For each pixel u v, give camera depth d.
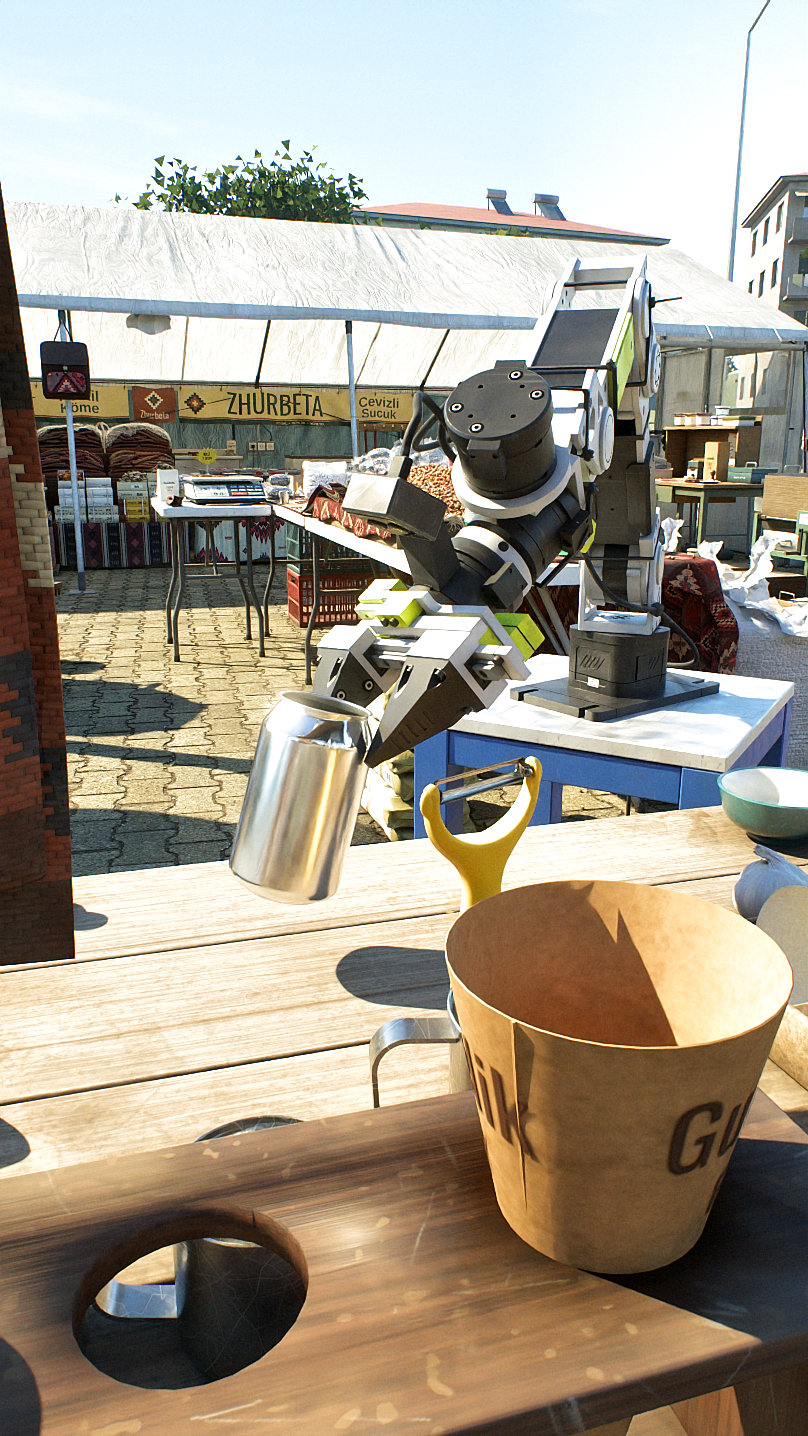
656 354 0.876
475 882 0.463
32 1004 0.560
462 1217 0.235
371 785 2.834
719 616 2.658
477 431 0.568
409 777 2.632
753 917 0.591
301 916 0.666
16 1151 0.445
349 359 7.521
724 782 0.823
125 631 5.659
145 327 7.165
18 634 0.152
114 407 11.412
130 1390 0.192
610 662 1.064
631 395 0.870
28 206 8.599
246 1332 0.327
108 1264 0.228
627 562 1.028
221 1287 0.324
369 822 2.871
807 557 5.331
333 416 12.149
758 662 2.818
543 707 1.063
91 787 3.136
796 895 0.567
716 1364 0.200
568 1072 0.197
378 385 12.231
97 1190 0.242
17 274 7.154
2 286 0.153
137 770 3.302
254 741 3.634
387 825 2.642
